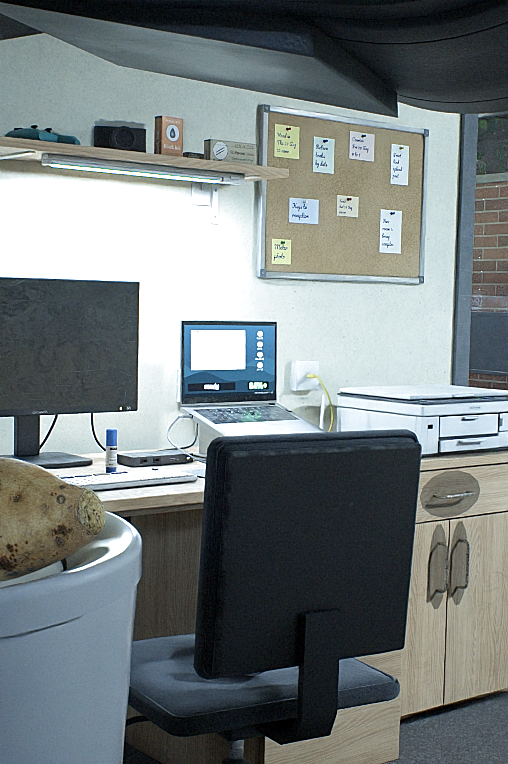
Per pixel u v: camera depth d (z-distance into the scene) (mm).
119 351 2902
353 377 3631
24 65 2893
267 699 2045
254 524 1899
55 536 426
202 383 3023
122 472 2581
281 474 1909
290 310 3460
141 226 3128
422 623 3209
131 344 2921
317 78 143
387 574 2050
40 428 2987
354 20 125
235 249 3322
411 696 3202
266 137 3341
